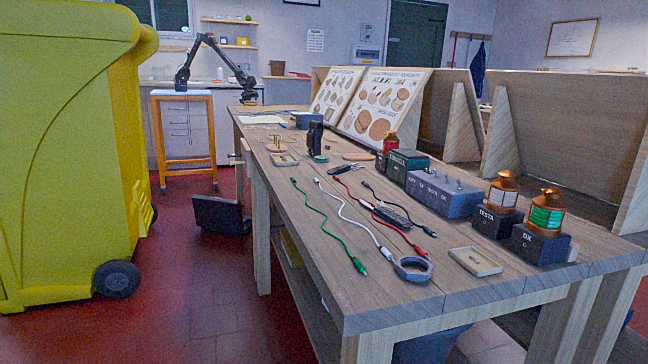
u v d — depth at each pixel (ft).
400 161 2.871
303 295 3.791
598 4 11.632
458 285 1.552
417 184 2.570
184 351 4.330
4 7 3.701
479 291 1.557
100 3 4.013
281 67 12.987
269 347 4.461
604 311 2.322
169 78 12.329
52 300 4.895
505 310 1.938
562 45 12.967
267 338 4.609
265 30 12.904
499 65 15.946
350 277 1.583
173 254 6.545
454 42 15.669
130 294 5.286
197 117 11.397
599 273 1.859
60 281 4.954
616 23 11.152
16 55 3.914
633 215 2.087
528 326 3.431
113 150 4.649
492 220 1.988
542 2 13.625
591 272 1.827
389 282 1.557
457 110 3.521
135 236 5.503
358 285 1.526
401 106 3.858
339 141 4.572
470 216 2.320
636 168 1.992
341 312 1.361
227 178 11.088
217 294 5.457
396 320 1.437
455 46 15.517
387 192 2.718
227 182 10.710
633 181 2.011
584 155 2.606
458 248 1.821
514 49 15.088
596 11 11.716
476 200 2.282
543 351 2.293
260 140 4.436
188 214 8.319
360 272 1.616
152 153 11.296
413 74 3.910
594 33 11.823
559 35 13.046
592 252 1.891
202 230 7.547
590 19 11.908
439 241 1.957
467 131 3.651
